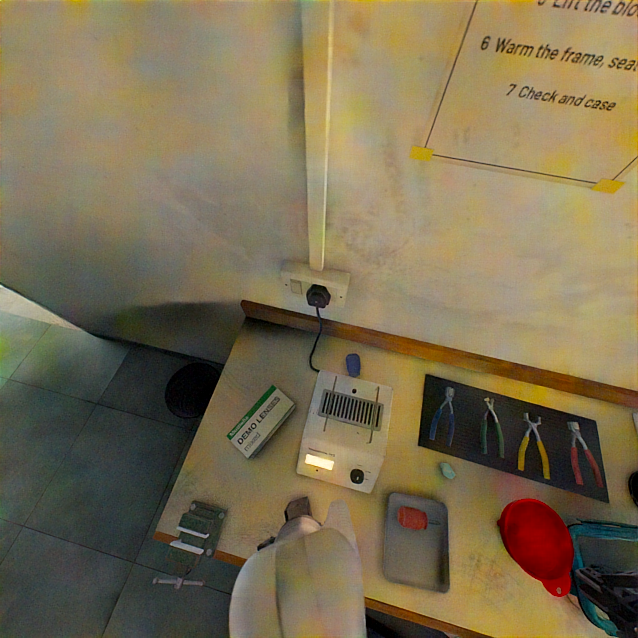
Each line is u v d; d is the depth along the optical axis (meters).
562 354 0.605
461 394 0.709
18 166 0.496
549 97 0.243
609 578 0.369
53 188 0.527
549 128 0.262
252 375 0.721
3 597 1.152
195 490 0.602
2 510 1.285
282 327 0.786
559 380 0.673
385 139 0.307
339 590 0.200
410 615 0.521
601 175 0.286
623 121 0.245
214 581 1.193
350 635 0.187
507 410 0.694
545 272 0.416
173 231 0.555
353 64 0.256
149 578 1.192
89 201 0.535
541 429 0.676
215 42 0.267
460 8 0.211
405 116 0.283
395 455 0.644
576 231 0.347
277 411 0.634
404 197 0.364
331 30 0.233
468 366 0.730
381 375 0.730
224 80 0.294
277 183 0.393
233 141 0.353
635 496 0.611
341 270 0.533
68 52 0.307
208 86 0.303
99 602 1.153
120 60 0.302
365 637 0.195
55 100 0.363
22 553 1.218
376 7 0.221
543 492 0.619
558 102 0.244
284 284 0.568
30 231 0.705
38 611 1.136
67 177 0.490
